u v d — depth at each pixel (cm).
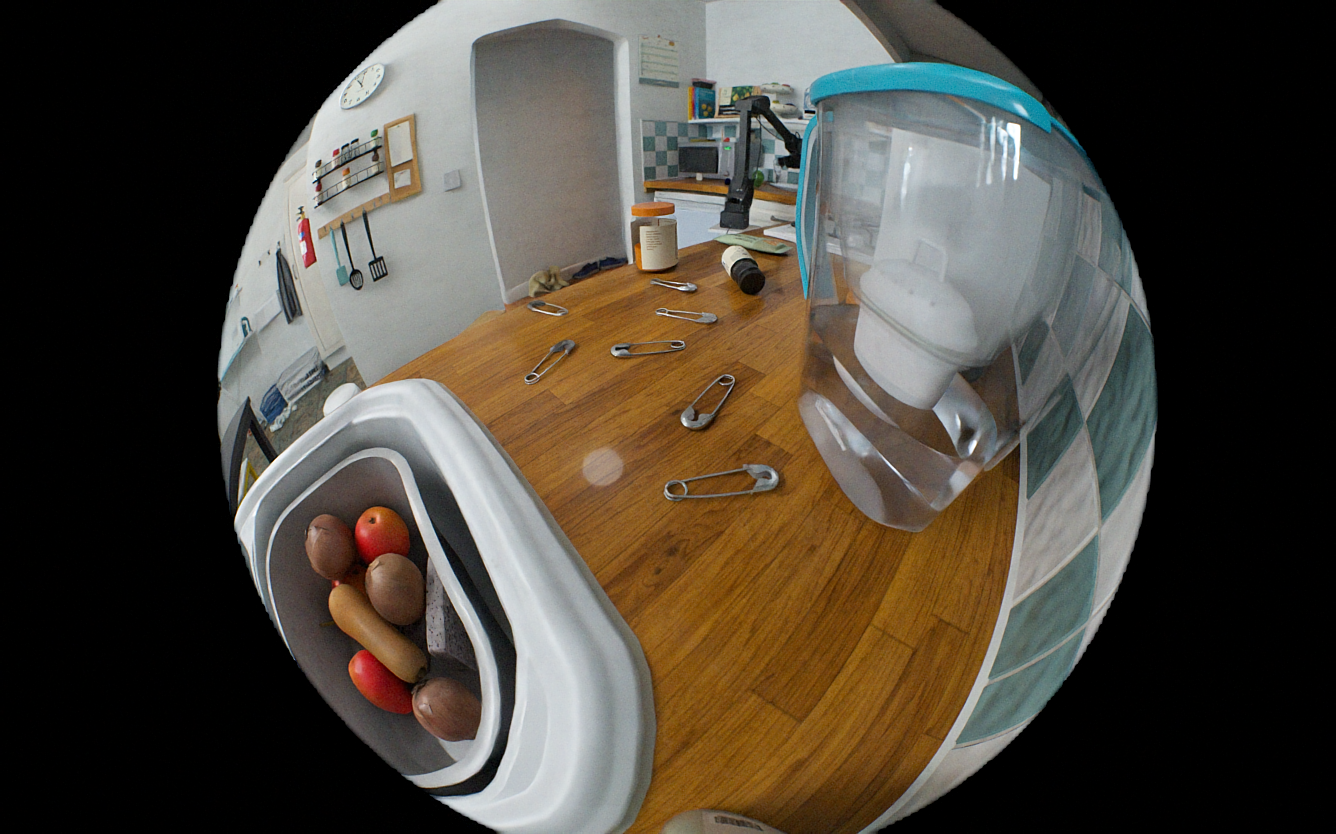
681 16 130.9
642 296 45.9
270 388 159.5
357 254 94.6
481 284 151.4
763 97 98.2
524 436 26.1
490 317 142.7
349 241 88.5
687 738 11.0
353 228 87.3
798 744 10.3
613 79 222.4
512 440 25.7
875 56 103.6
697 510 21.2
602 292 47.5
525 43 148.4
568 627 13.8
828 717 11.2
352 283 96.4
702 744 10.7
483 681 13.6
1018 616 11.2
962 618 13.7
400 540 27.1
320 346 188.1
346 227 84.1
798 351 35.2
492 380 31.9
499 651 19.3
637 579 17.7
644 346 35.9
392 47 37.4
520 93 178.2
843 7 87.5
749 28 133.0
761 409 28.4
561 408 28.6
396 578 21.6
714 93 180.2
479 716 18.4
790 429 26.6
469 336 39.4
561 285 285.0
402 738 13.6
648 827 6.6
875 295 17.6
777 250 60.4
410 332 131.9
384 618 20.7
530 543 17.5
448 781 6.5
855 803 6.4
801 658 13.9
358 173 75.5
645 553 19.0
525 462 24.1
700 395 29.1
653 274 52.6
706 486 22.7
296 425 151.2
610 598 16.8
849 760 9.0
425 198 108.4
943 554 17.3
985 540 17.4
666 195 189.8
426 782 5.1
